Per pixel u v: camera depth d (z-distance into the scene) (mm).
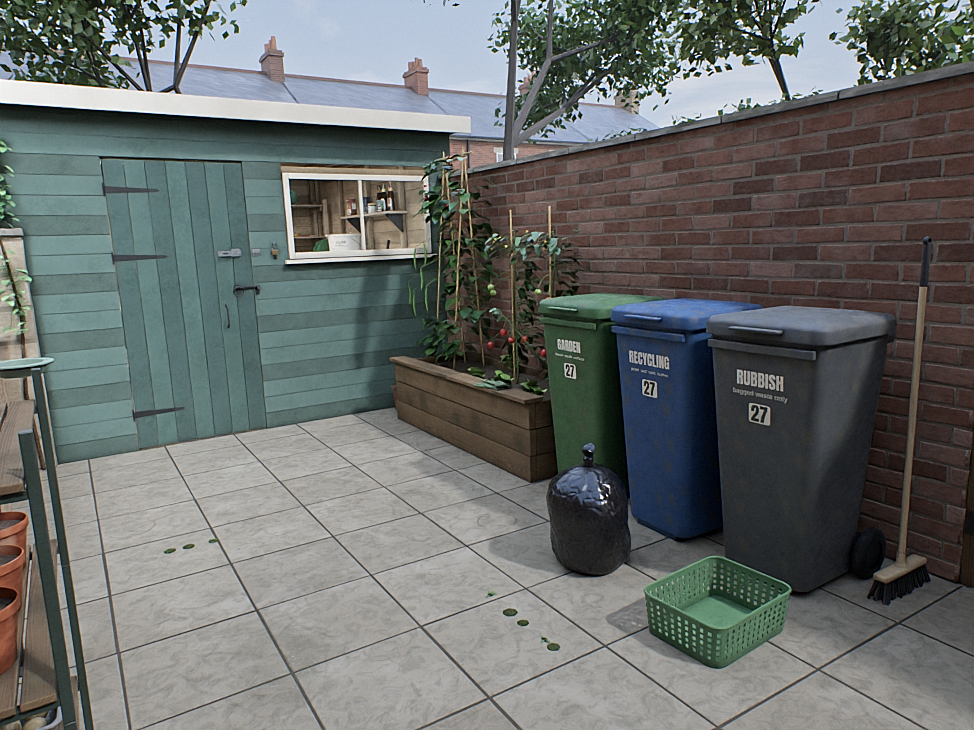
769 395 2444
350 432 4925
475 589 2657
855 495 2563
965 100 2379
